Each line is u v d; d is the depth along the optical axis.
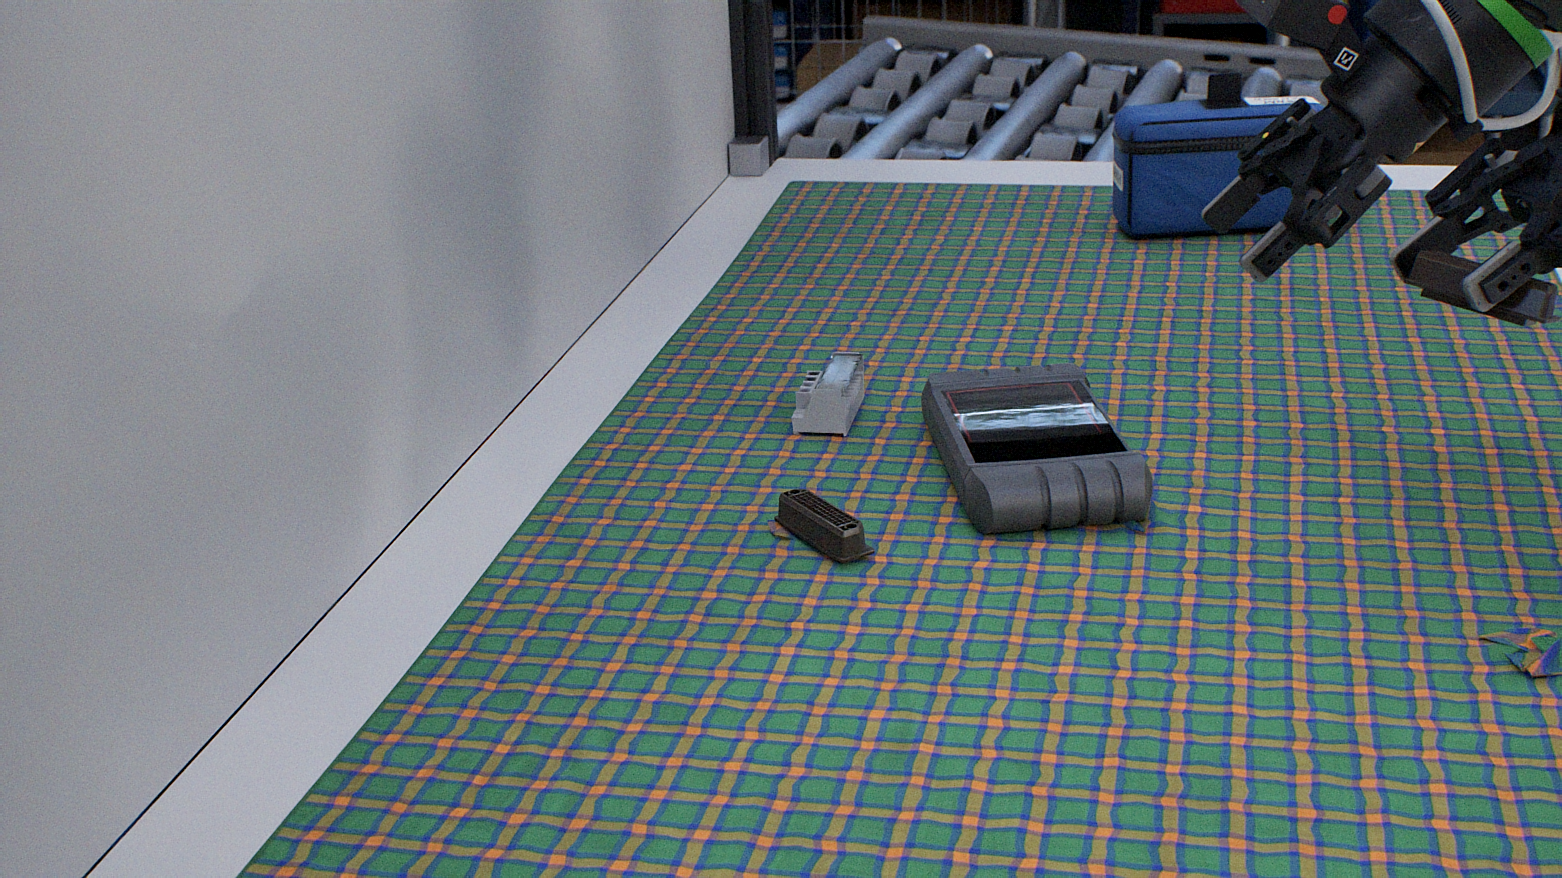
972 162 2.198
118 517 1.011
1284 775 1.024
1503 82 1.272
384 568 1.307
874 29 3.476
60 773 0.969
